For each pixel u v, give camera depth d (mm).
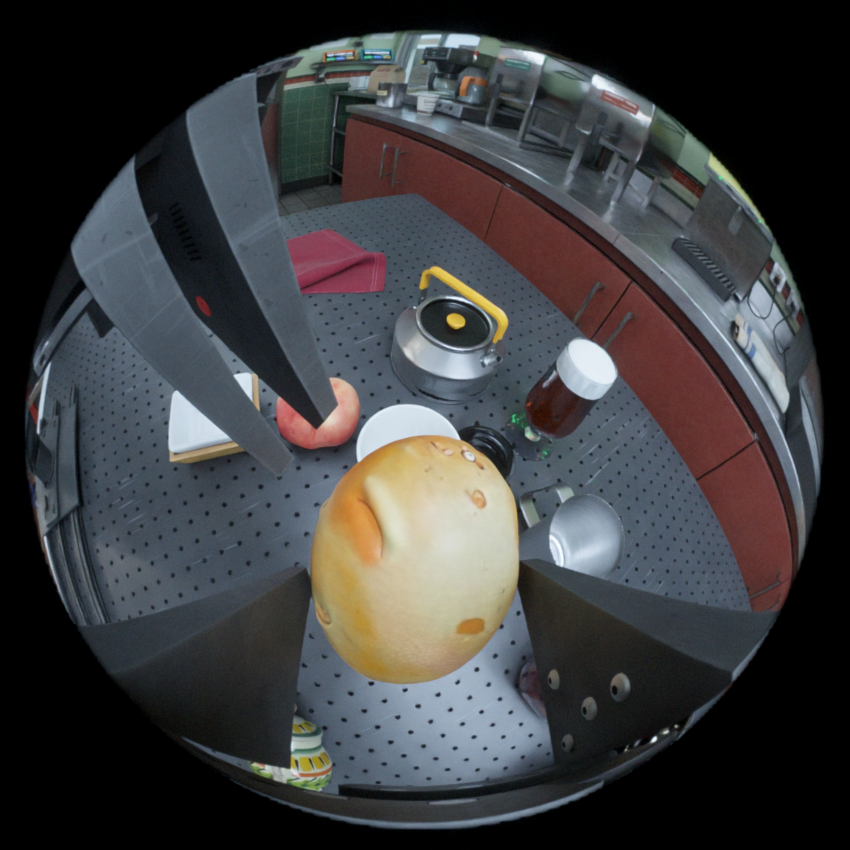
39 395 588
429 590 79
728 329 456
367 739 247
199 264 60
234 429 65
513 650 320
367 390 453
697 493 466
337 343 484
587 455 461
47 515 219
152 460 350
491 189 746
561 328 590
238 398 64
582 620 59
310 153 1872
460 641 82
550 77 523
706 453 556
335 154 1992
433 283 588
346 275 561
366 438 300
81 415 345
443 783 220
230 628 53
